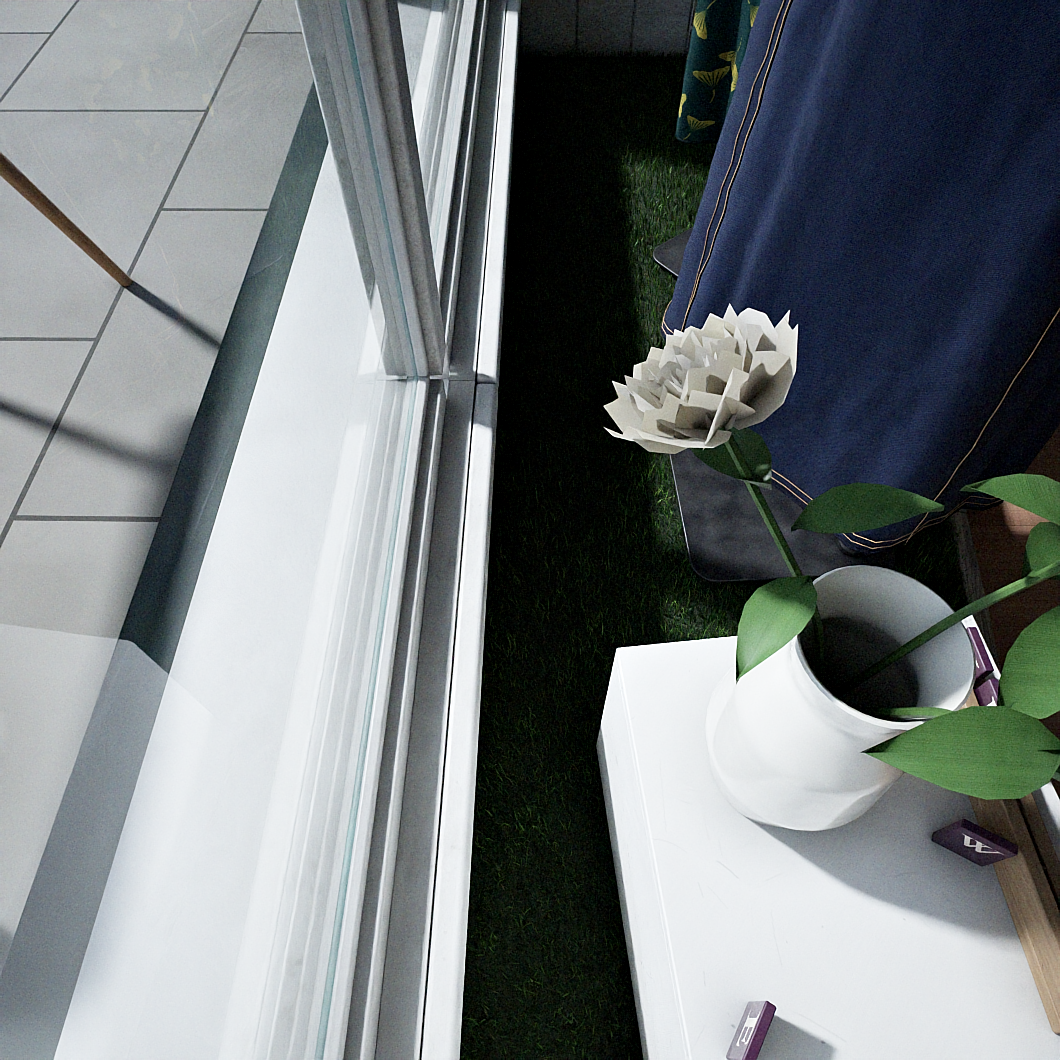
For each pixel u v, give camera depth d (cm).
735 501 113.5
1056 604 120.8
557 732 94.8
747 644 39.2
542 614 105.5
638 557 108.9
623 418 36.4
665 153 167.9
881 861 58.8
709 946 55.7
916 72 48.4
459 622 78.7
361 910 60.2
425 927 63.2
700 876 58.3
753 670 49.3
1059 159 45.9
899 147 51.4
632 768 65.8
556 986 81.0
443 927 63.1
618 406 36.8
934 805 61.1
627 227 152.5
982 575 123.9
